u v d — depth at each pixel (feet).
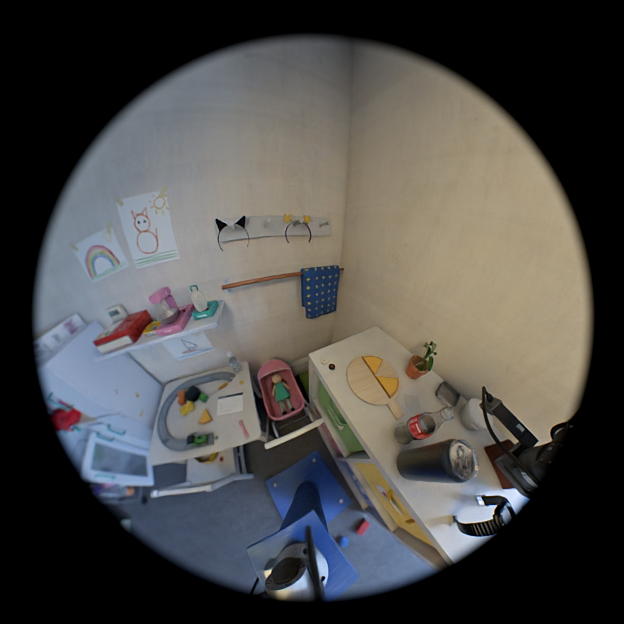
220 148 0.801
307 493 1.079
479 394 0.782
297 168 1.305
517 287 0.456
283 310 2.519
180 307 1.423
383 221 1.446
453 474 0.248
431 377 1.184
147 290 1.165
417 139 0.626
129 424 0.892
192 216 1.093
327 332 3.534
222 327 2.074
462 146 0.386
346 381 1.245
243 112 0.626
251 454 2.044
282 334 2.827
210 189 1.030
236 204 1.276
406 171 0.907
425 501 0.353
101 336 0.649
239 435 1.408
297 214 1.699
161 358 1.676
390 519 0.643
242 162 1.007
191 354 1.980
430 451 0.414
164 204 0.842
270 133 0.901
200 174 0.876
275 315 2.491
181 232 1.116
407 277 1.417
